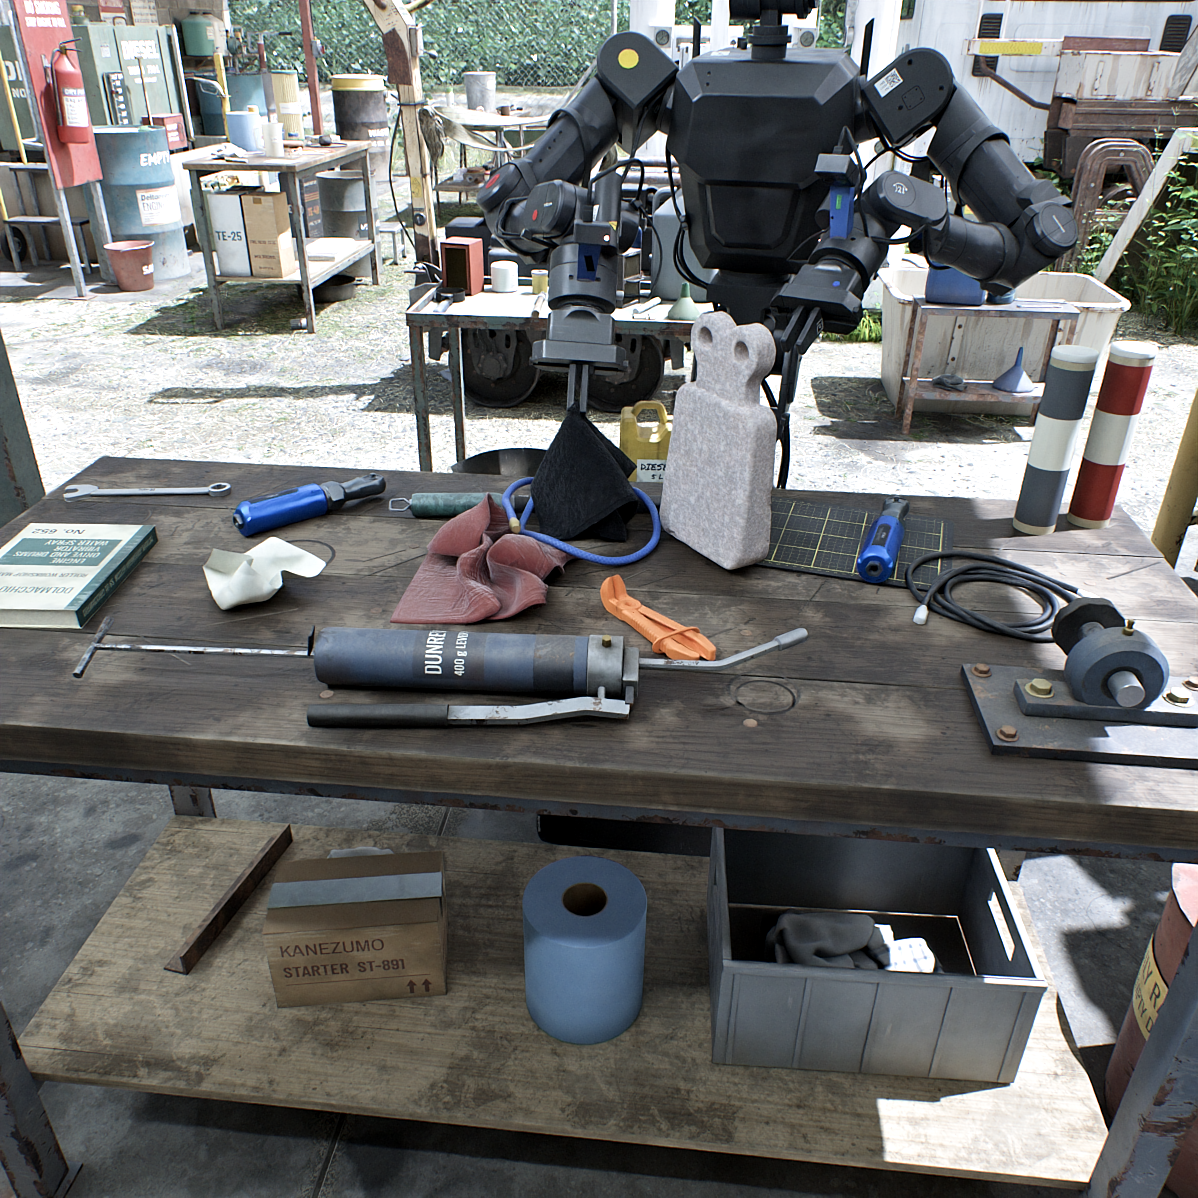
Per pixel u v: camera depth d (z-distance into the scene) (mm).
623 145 1658
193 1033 1423
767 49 1474
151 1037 1417
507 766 936
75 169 6013
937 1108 1333
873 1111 1328
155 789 2216
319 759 956
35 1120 1381
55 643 1103
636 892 1404
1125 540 1350
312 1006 1464
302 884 1466
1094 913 1926
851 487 3737
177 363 5040
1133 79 6604
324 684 1038
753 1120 1316
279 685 1036
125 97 7219
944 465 3935
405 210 9365
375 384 4771
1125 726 966
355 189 6561
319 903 1434
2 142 7197
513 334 4290
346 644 1003
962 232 1409
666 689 1036
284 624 1141
